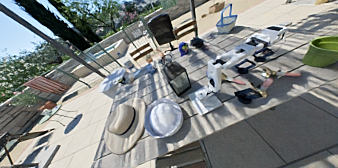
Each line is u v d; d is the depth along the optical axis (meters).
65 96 3.450
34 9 5.446
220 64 0.279
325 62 0.342
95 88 2.820
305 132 0.661
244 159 0.685
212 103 0.405
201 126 0.384
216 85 0.341
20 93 2.606
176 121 0.400
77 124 1.856
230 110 0.384
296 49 0.458
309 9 1.543
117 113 0.529
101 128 1.506
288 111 0.773
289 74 0.375
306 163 0.575
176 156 0.546
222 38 0.799
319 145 0.602
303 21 1.408
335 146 0.578
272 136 0.710
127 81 0.936
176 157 0.542
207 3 5.127
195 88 0.535
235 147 0.747
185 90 0.533
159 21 1.565
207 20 3.159
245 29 0.762
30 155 1.750
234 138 0.787
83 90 3.133
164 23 1.598
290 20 1.539
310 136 0.641
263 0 2.500
